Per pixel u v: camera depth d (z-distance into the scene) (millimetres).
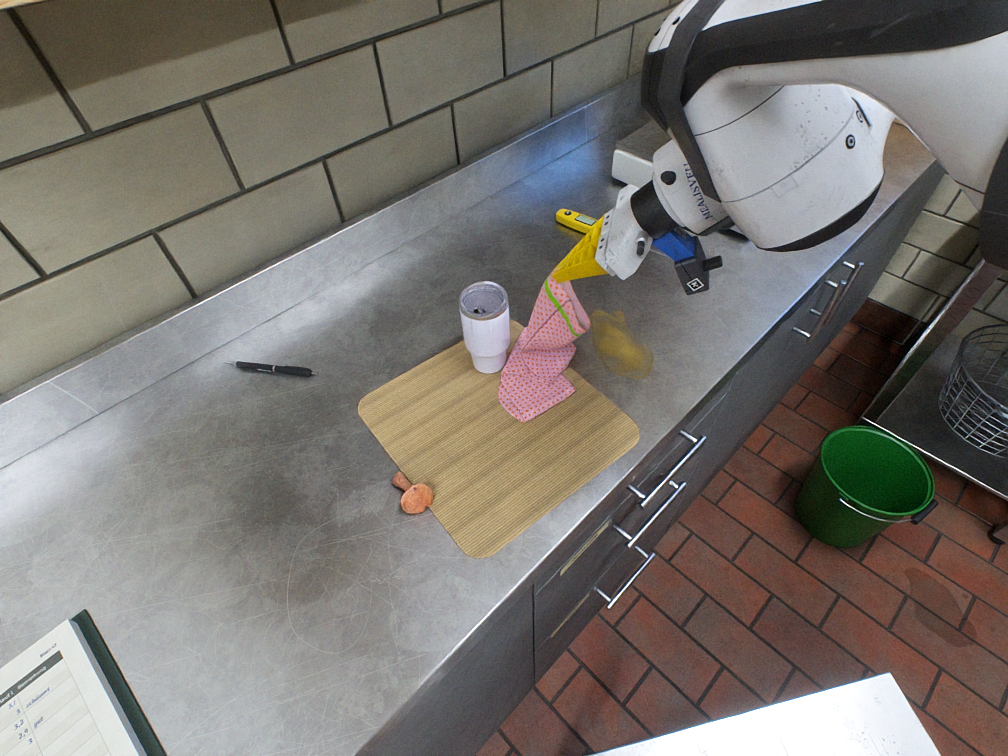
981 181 190
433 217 951
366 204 864
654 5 1102
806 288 827
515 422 679
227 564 576
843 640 1327
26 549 596
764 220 359
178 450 674
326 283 863
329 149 769
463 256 909
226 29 606
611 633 1356
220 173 683
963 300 1191
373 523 601
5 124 521
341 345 783
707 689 1271
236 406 716
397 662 509
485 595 546
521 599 689
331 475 643
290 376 747
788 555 1468
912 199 1332
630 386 714
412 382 728
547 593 780
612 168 1030
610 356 750
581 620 1166
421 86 820
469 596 545
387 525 599
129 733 468
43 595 562
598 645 1339
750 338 763
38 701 483
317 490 630
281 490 632
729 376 748
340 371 750
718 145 335
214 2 585
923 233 1694
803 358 1498
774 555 1469
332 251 839
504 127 987
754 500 1576
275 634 529
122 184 615
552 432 668
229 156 687
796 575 1432
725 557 1472
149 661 517
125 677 509
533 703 1263
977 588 1395
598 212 979
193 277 729
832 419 1750
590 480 626
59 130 552
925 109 195
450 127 900
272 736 474
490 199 1020
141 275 681
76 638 517
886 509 1445
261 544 589
